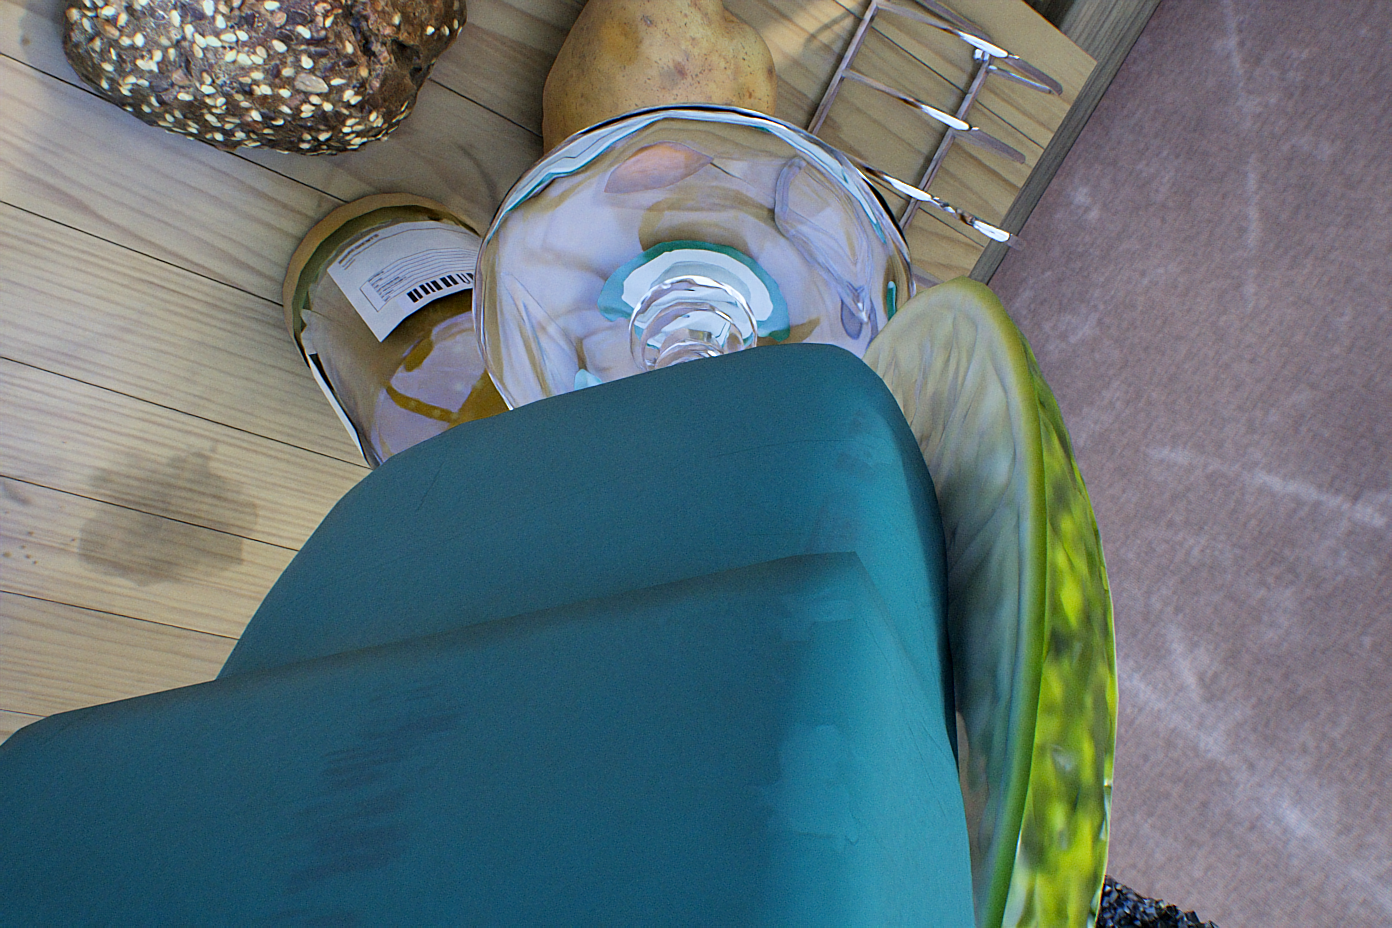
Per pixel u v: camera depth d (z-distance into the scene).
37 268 0.413
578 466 0.056
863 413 0.054
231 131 0.396
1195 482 0.551
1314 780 0.481
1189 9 0.622
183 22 0.366
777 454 0.051
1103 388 0.598
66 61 0.390
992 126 0.564
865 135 0.536
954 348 0.063
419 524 0.056
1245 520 0.529
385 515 0.058
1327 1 0.568
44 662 0.474
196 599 0.491
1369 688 0.475
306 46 0.379
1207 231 0.581
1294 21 0.577
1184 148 0.602
